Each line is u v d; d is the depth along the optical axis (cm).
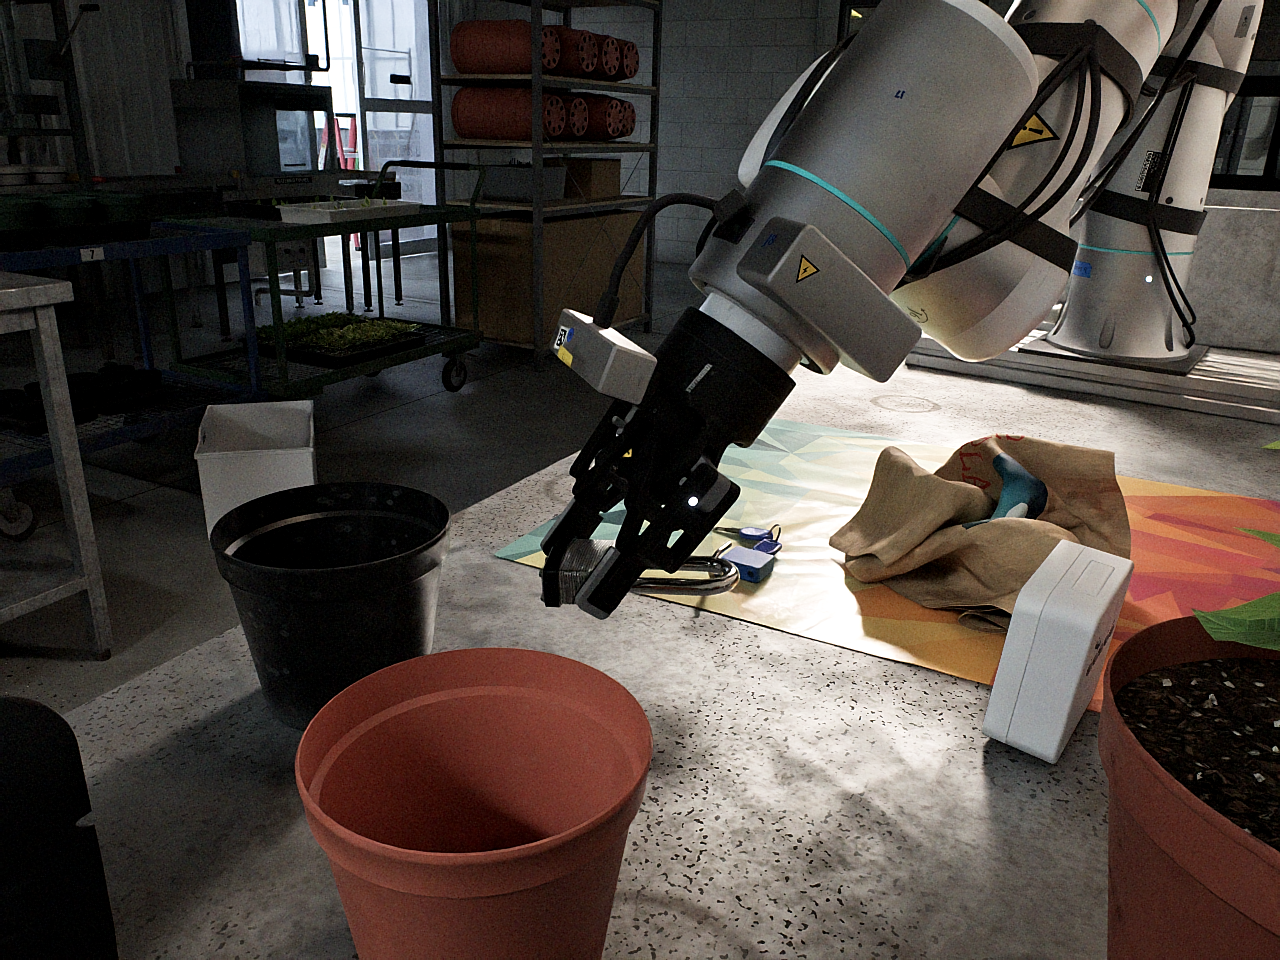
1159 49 65.4
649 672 54.5
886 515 67.7
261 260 536.3
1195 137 106.2
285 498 52.5
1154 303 112.2
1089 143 58.9
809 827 42.8
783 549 70.8
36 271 485.1
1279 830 26.0
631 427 55.5
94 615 218.5
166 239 301.1
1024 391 116.9
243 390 351.5
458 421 408.7
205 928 36.6
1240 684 33.5
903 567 63.5
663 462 52.7
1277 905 23.3
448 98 911.6
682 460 51.5
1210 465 92.2
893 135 48.6
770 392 52.2
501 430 398.5
